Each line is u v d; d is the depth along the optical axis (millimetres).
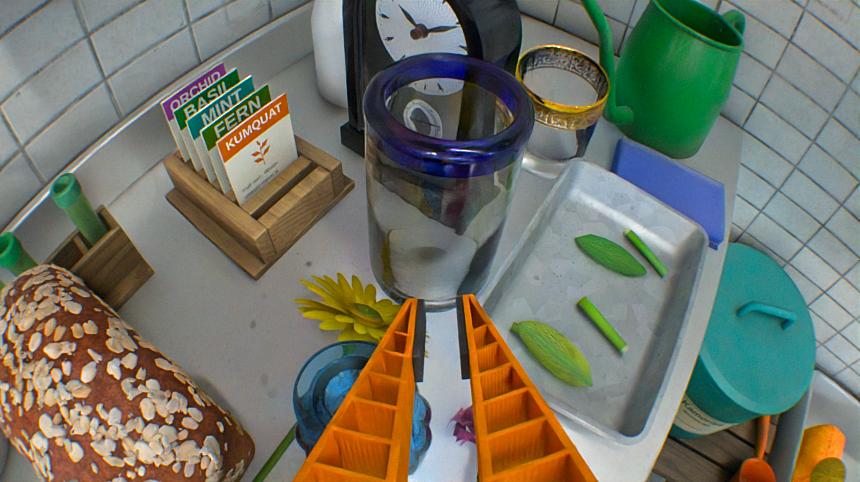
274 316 301
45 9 224
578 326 305
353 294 284
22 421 135
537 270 331
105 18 281
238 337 290
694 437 569
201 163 325
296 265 325
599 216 364
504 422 82
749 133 481
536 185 382
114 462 138
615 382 281
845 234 440
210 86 293
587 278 329
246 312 301
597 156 409
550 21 574
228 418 206
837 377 569
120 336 179
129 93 348
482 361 100
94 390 152
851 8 272
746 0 372
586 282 327
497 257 338
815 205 460
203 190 311
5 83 224
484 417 75
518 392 82
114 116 345
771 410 405
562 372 280
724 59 319
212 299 304
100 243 264
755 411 408
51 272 197
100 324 178
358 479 62
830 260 481
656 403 241
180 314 295
